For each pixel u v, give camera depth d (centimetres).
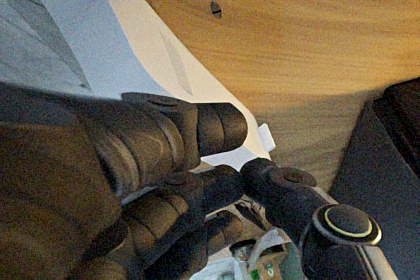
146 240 7.5
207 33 19.4
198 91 17.9
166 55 16.3
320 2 20.5
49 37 85.1
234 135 9.7
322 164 44.3
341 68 26.4
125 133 6.0
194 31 19.1
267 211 12.2
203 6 18.3
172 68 16.1
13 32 85.1
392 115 30.9
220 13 18.7
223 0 18.4
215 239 12.4
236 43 20.5
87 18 14.7
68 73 91.1
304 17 20.8
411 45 27.4
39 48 86.9
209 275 420.3
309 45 22.8
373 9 22.6
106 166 5.6
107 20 14.1
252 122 26.4
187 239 11.3
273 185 11.0
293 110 29.6
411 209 28.6
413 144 29.2
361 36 24.1
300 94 27.7
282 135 33.1
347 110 33.1
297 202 10.2
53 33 84.4
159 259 9.9
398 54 27.7
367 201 37.2
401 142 29.1
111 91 14.2
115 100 6.7
